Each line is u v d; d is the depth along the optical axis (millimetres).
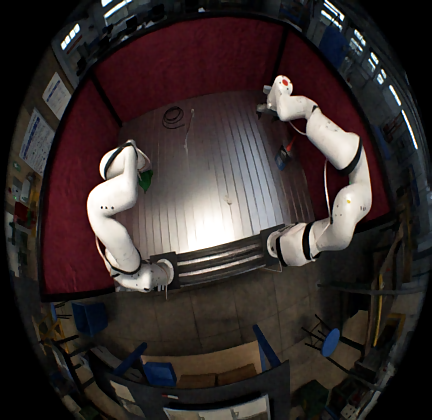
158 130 1000
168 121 1019
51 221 286
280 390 559
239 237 840
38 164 468
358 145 205
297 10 2206
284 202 889
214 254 780
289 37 575
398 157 2165
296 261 399
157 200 880
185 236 836
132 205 343
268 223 862
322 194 771
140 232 835
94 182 684
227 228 850
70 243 418
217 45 705
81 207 544
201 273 756
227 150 973
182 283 742
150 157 948
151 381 933
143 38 491
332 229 276
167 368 1050
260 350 1140
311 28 2161
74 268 418
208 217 862
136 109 975
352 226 211
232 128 1002
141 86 815
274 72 907
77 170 505
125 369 730
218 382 939
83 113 494
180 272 754
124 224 843
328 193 709
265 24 548
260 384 586
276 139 993
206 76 936
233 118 1025
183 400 545
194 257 773
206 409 513
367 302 1085
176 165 932
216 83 1009
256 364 1086
